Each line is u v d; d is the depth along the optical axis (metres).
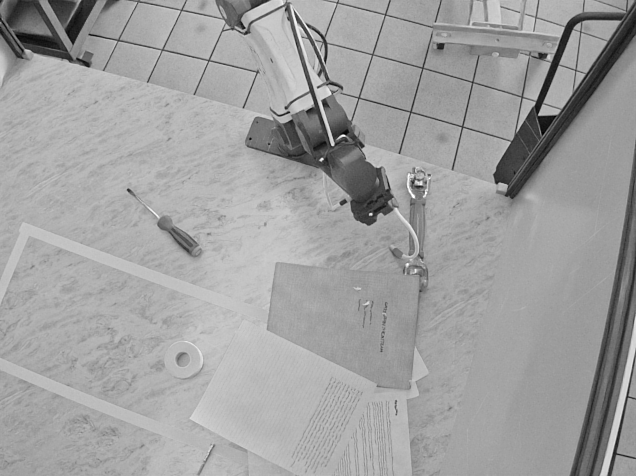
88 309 1.234
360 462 1.153
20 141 1.342
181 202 1.300
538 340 0.811
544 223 0.973
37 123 1.355
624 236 0.563
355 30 2.444
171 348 1.189
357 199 1.126
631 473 1.960
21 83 1.386
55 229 1.282
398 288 1.222
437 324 1.230
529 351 0.836
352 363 1.203
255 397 1.185
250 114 1.359
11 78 1.390
